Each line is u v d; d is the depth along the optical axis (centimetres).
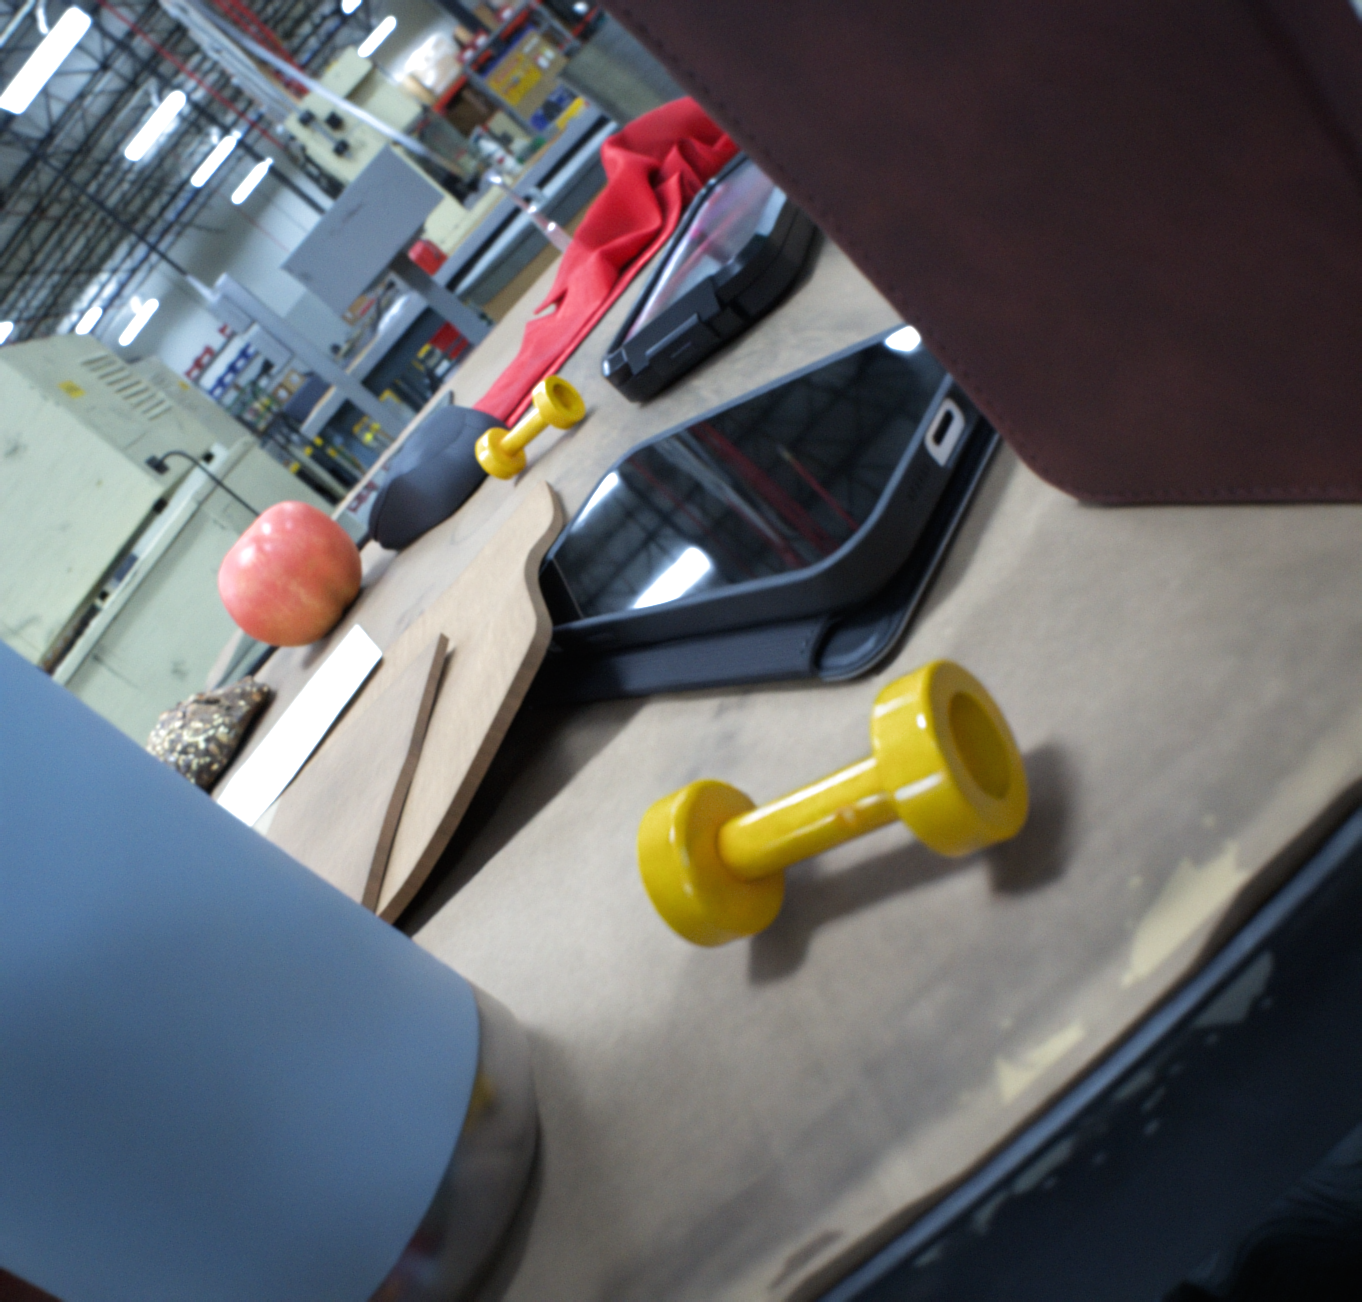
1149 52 8.9
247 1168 13.9
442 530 58.1
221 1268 14.0
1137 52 9.0
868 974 14.5
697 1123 15.3
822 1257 12.1
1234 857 10.9
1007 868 13.7
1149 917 11.4
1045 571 16.6
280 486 229.9
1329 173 8.6
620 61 117.5
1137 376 13.2
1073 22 9.2
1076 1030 11.3
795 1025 15.0
